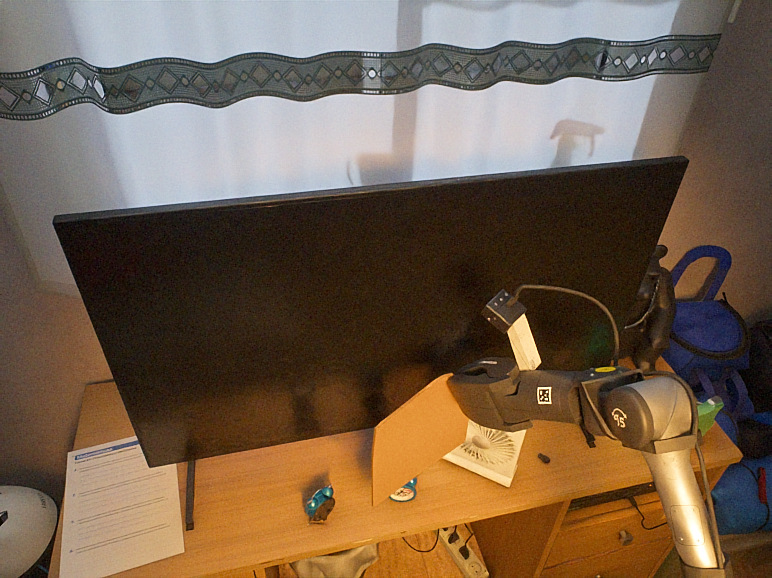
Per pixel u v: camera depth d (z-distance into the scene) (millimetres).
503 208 944
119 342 926
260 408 1102
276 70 999
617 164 955
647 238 1067
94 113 997
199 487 1173
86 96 979
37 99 916
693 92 1223
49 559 1265
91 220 788
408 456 988
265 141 1086
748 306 1877
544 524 1342
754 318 1928
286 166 1114
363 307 1005
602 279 1107
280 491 1172
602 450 1271
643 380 659
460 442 1102
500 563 1674
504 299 774
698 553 576
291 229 872
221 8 913
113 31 883
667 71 1264
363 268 952
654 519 1405
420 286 1006
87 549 1068
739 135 1425
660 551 1548
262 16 948
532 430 1307
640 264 1106
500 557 1667
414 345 1096
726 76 1309
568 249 1036
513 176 913
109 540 1082
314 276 938
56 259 1100
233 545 1084
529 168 1235
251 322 966
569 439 1291
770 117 1413
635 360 1449
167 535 1093
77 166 1023
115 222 798
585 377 686
